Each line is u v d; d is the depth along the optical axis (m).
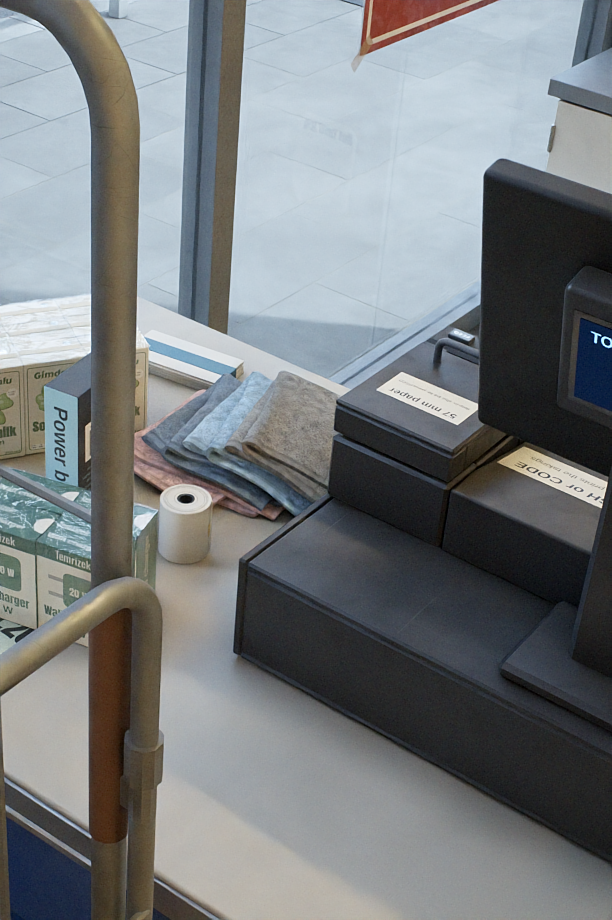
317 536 1.250
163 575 1.359
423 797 1.159
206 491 1.374
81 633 0.728
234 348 1.709
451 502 1.218
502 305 1.074
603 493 1.243
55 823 1.128
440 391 1.269
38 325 1.505
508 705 1.110
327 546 1.240
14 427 1.474
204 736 1.194
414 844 1.119
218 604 1.331
